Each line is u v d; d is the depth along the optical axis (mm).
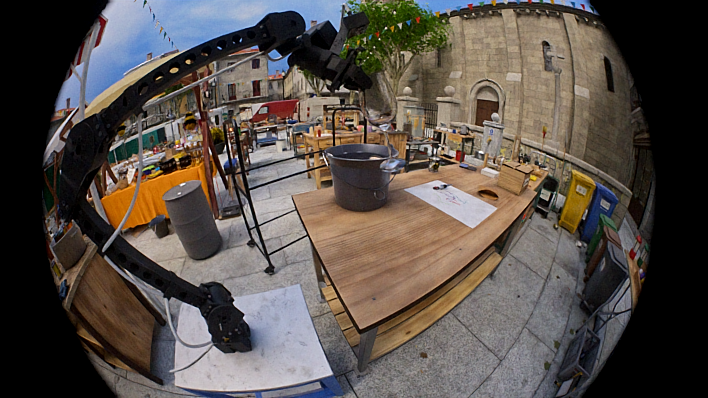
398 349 880
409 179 1092
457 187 982
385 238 611
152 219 1680
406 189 961
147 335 482
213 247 1583
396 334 778
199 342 295
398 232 637
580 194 1275
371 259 525
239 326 313
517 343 655
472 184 1024
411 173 1190
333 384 363
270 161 4808
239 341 293
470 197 863
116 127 101
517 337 697
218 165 2736
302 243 1854
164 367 422
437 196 881
